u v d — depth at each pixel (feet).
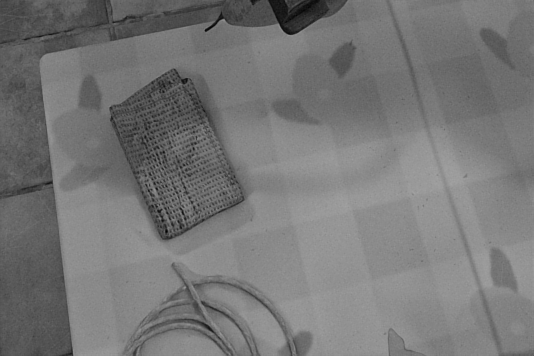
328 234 2.274
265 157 2.357
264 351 2.135
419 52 2.528
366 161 2.369
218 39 2.507
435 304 2.210
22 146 5.365
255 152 2.362
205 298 2.183
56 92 2.405
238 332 2.151
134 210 2.271
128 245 2.230
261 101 2.429
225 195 2.269
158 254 2.224
